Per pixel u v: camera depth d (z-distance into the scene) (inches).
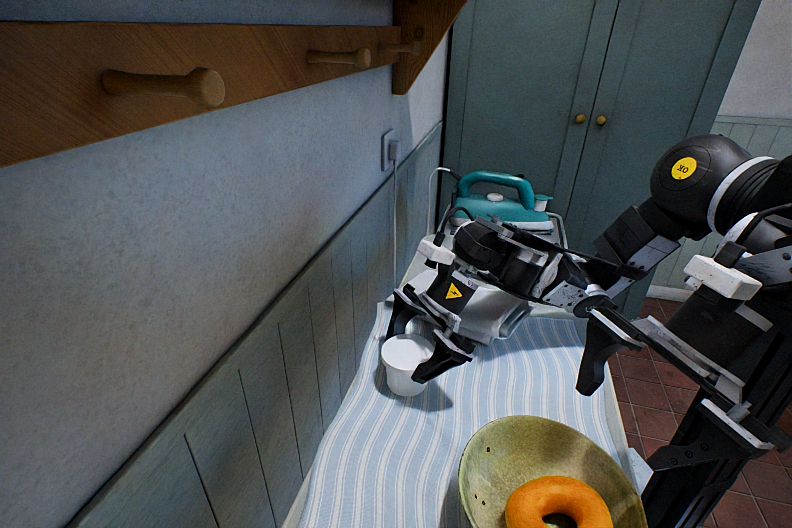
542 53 59.03
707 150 19.40
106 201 12.05
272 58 17.70
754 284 11.58
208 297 17.15
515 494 16.04
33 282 10.44
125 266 13.01
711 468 21.26
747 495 54.21
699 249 86.50
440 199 73.56
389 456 19.73
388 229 43.57
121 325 13.19
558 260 23.28
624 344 15.29
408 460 19.57
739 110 73.50
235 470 20.81
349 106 28.83
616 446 20.46
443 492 18.25
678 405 66.87
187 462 17.03
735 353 12.99
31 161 9.99
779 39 67.55
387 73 36.08
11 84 8.70
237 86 15.75
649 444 60.47
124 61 11.10
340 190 29.53
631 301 73.27
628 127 60.64
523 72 60.81
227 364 18.37
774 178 16.01
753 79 70.90
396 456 19.74
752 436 11.80
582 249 71.39
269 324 21.50
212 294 17.37
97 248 12.00
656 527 25.29
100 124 10.71
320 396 31.16
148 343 14.39
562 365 25.27
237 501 21.46
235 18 16.23
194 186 15.42
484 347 26.56
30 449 10.99
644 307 90.36
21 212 9.94
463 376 24.33
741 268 12.60
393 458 19.64
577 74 59.13
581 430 21.18
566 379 24.27
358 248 34.70
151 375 14.74
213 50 14.24
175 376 15.94
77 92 10.03
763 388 18.36
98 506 12.83
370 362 25.16
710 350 13.05
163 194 14.05
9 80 8.65
